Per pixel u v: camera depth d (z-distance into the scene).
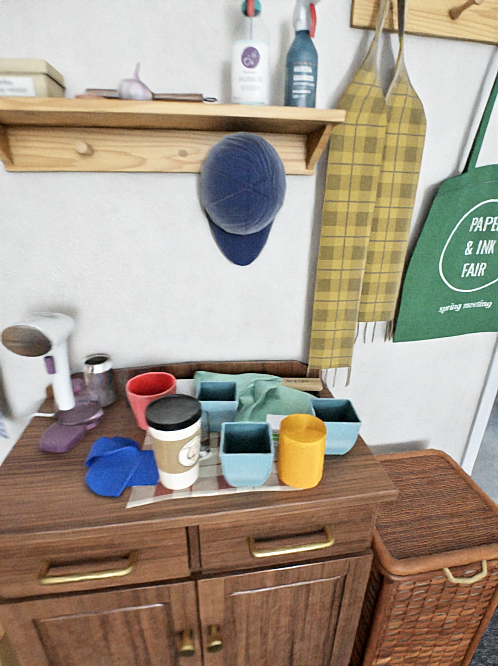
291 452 0.598
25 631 0.624
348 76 0.732
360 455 0.701
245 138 0.651
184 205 0.776
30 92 0.557
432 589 0.802
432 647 0.911
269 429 0.630
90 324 0.841
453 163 0.833
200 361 0.917
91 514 0.563
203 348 0.909
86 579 0.549
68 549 0.569
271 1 0.663
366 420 1.082
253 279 0.863
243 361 0.931
